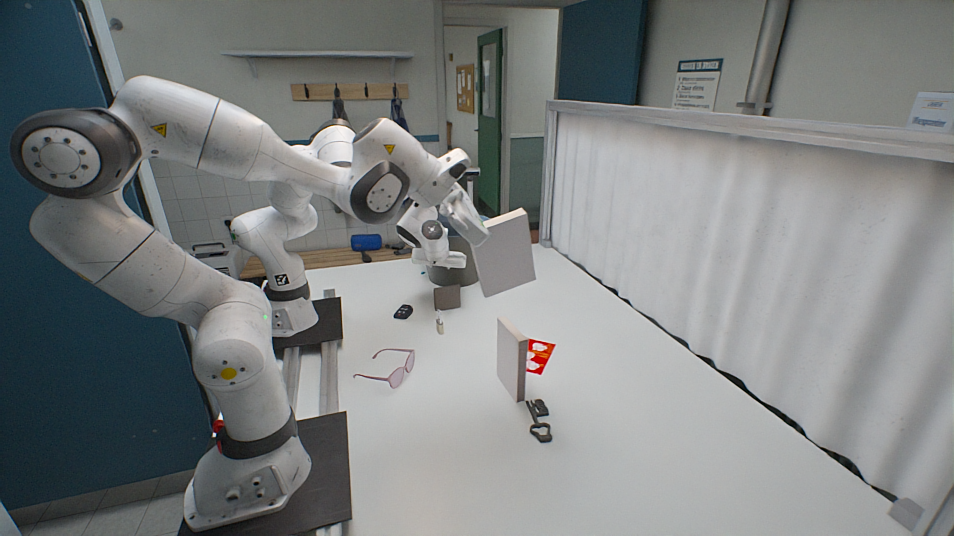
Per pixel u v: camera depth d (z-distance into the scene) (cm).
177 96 58.8
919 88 135.5
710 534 80.3
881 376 87.8
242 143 62.8
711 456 96.9
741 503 86.1
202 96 61.0
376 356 133.0
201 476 78.7
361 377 123.6
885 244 82.7
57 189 51.2
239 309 70.7
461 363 129.4
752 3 185.9
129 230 60.9
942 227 75.6
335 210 315.1
